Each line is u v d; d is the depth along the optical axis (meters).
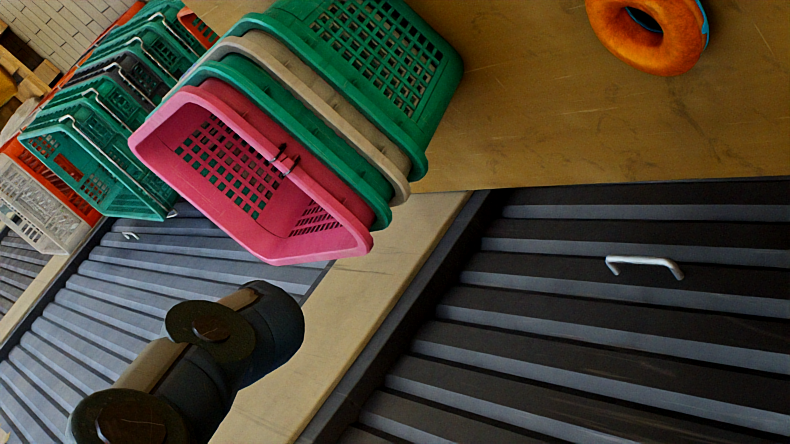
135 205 2.765
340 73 0.781
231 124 0.747
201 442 0.136
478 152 0.959
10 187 3.558
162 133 1.018
